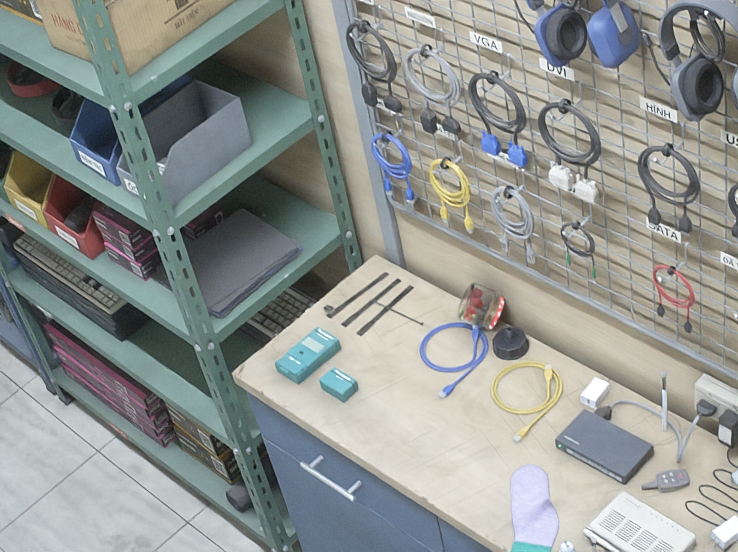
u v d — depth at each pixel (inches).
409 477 100.57
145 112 106.06
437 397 105.83
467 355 108.51
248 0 101.62
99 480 146.16
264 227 118.81
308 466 108.82
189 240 120.78
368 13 99.42
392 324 112.41
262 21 110.64
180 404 125.12
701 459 97.01
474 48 93.04
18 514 144.33
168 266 105.65
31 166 128.88
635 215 91.42
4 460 150.51
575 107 89.14
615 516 93.36
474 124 98.47
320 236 118.21
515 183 99.26
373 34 95.64
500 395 104.89
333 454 107.52
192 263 117.11
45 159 111.89
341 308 114.64
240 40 115.04
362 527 112.92
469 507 97.63
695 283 91.04
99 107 109.95
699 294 89.88
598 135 85.07
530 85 91.14
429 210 108.45
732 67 76.54
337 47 105.12
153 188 100.12
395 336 111.36
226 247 117.81
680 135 83.36
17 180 128.30
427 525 102.74
